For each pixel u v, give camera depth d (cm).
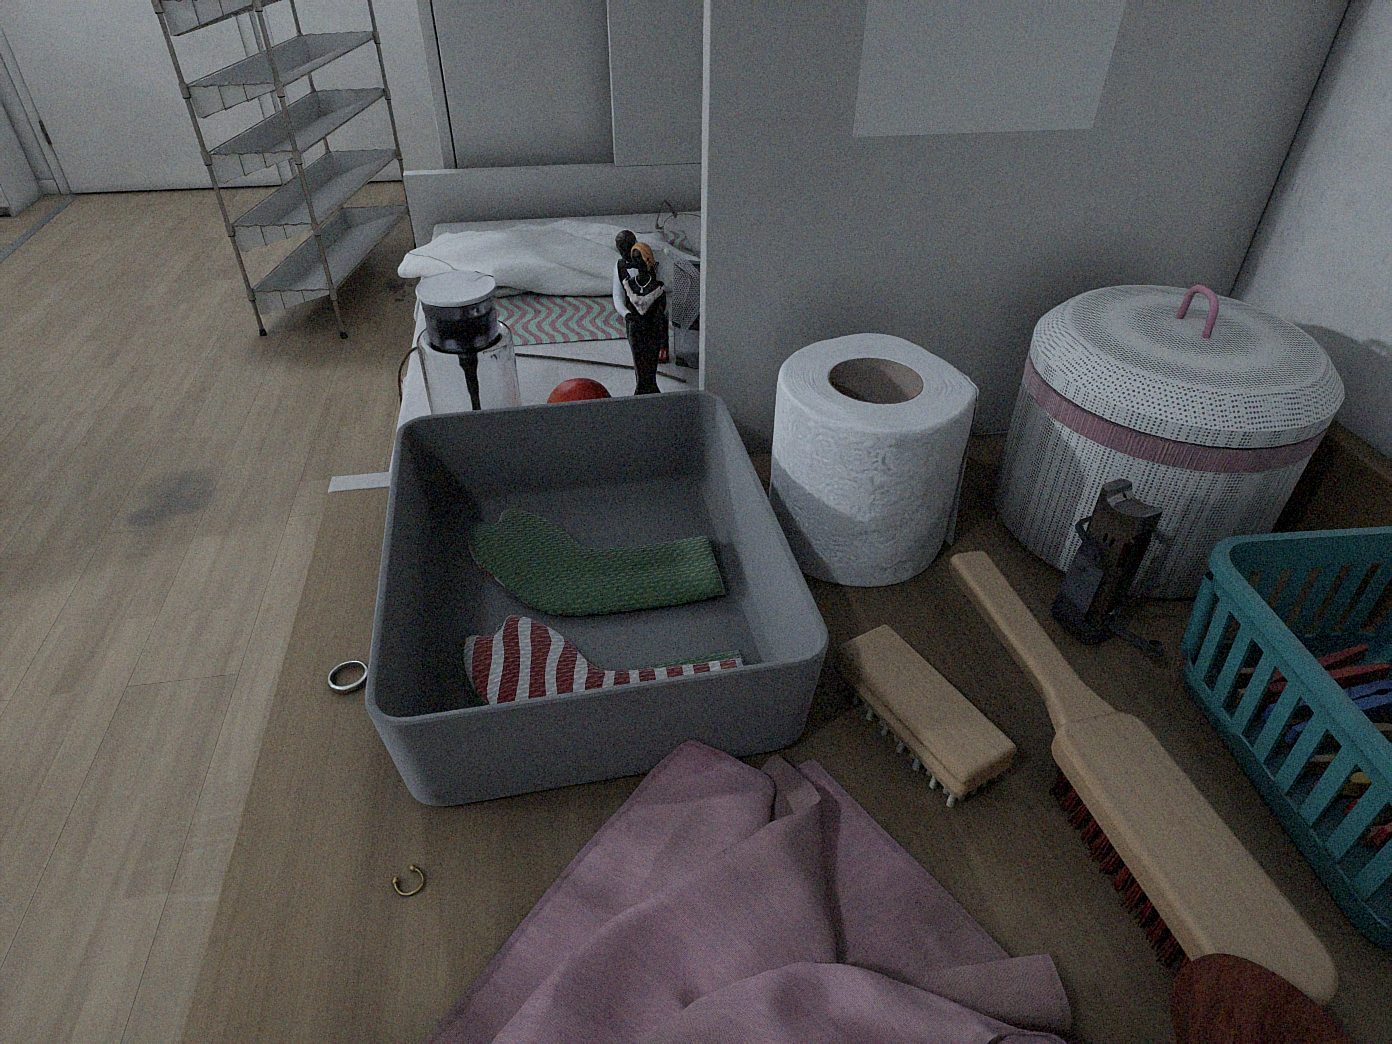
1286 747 42.3
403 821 39.1
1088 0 47.9
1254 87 52.6
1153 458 45.3
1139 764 37.4
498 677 44.1
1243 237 58.9
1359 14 50.2
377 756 41.8
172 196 368.4
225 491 204.9
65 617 171.6
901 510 48.2
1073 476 48.8
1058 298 59.2
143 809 138.3
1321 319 54.6
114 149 360.6
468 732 35.9
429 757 36.5
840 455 46.4
